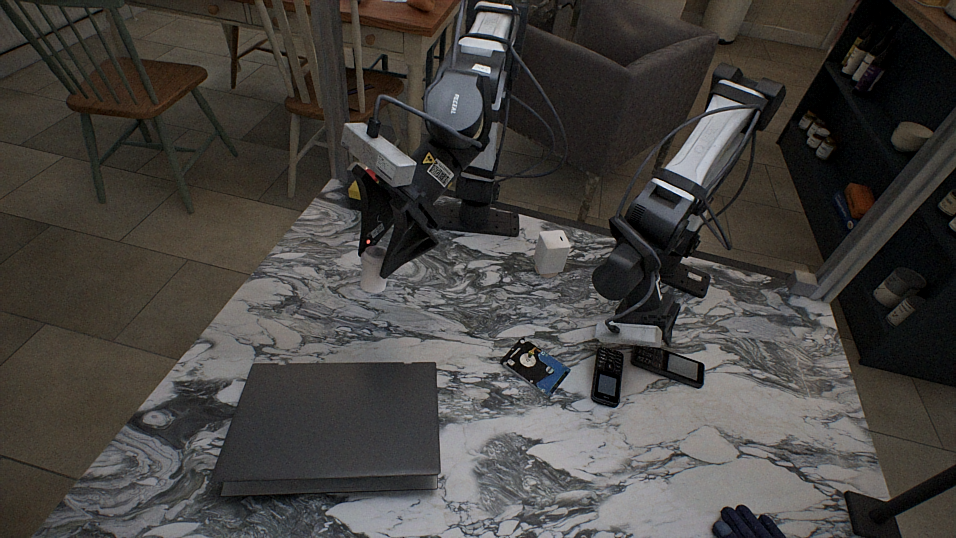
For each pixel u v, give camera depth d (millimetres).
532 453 746
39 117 2507
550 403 807
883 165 2172
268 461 651
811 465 771
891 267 1984
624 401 821
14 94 2634
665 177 708
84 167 2263
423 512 675
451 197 1161
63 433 1426
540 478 721
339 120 1054
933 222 1657
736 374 878
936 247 1789
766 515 693
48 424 1440
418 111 484
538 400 809
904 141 1926
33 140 2371
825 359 919
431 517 672
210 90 2834
